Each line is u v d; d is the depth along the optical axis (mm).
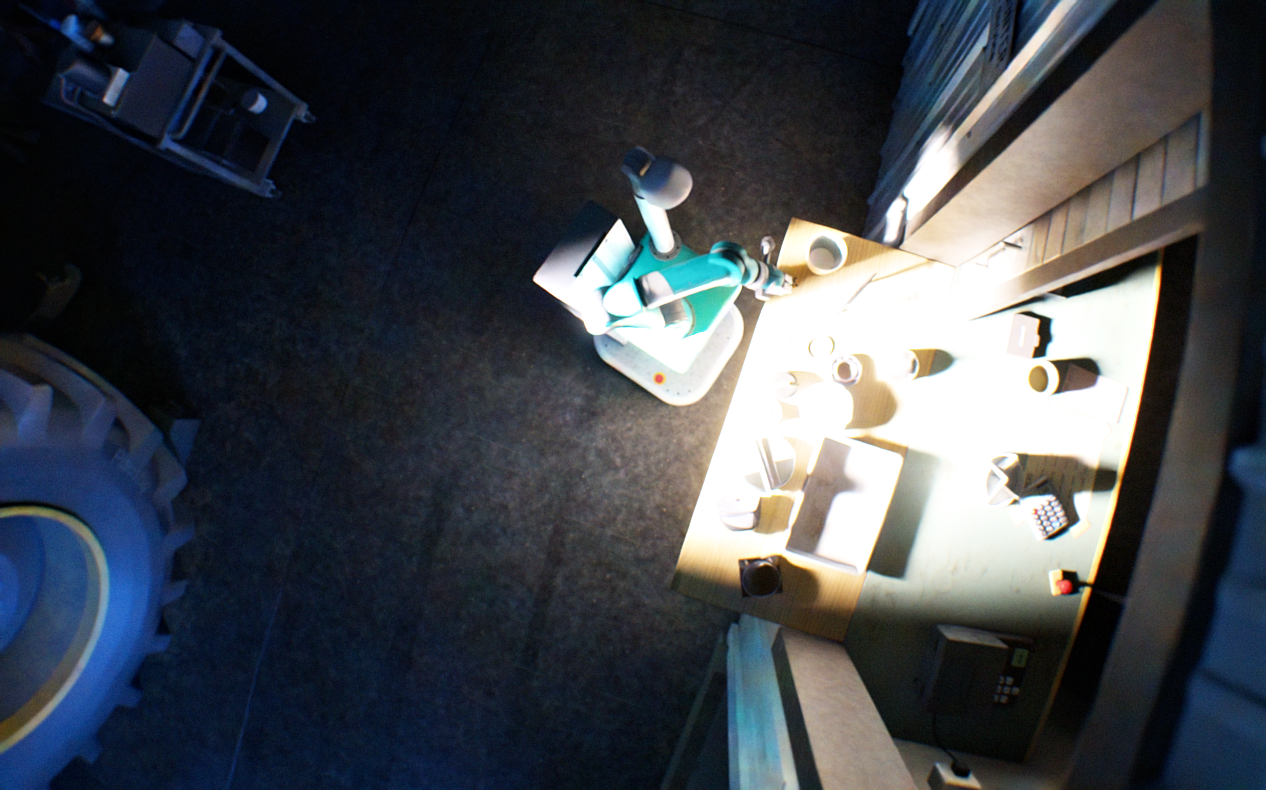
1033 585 1489
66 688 1860
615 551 2479
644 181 1196
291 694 2387
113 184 3096
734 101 2906
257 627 2471
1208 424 370
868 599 1523
